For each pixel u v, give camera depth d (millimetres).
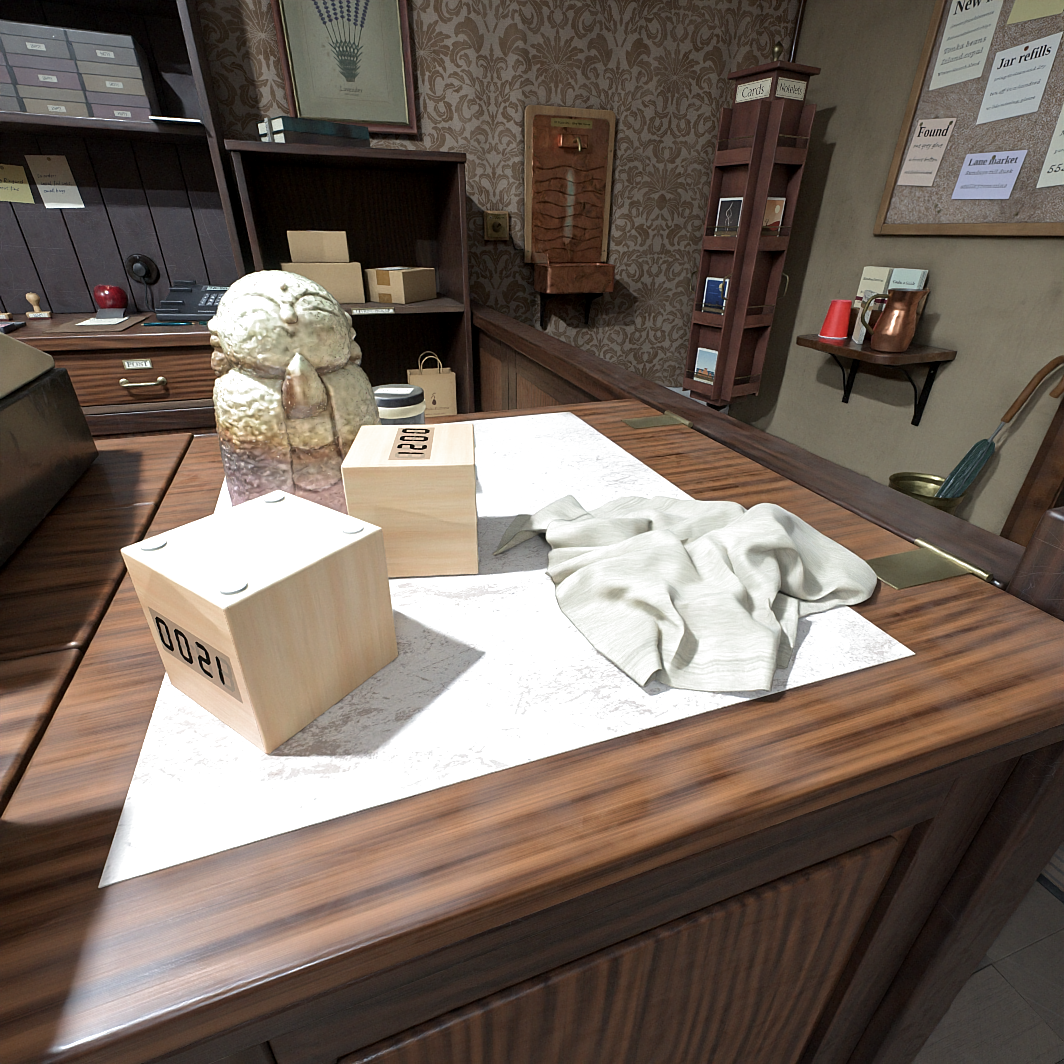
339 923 220
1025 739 334
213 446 682
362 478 389
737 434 740
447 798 267
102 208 1655
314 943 214
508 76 1853
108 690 328
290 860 241
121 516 519
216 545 291
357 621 313
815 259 2146
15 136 1539
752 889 409
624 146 2057
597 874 245
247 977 205
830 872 422
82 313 1738
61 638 368
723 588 375
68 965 209
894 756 292
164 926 219
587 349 2356
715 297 2076
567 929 328
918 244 1784
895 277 1809
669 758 288
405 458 398
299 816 258
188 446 696
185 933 217
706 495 571
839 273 2058
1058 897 1140
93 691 327
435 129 1851
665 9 1915
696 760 288
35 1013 196
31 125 1394
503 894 231
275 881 234
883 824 409
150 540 292
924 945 549
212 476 602
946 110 1649
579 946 342
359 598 310
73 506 536
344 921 221
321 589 286
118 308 1658
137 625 380
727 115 1876
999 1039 945
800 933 455
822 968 508
